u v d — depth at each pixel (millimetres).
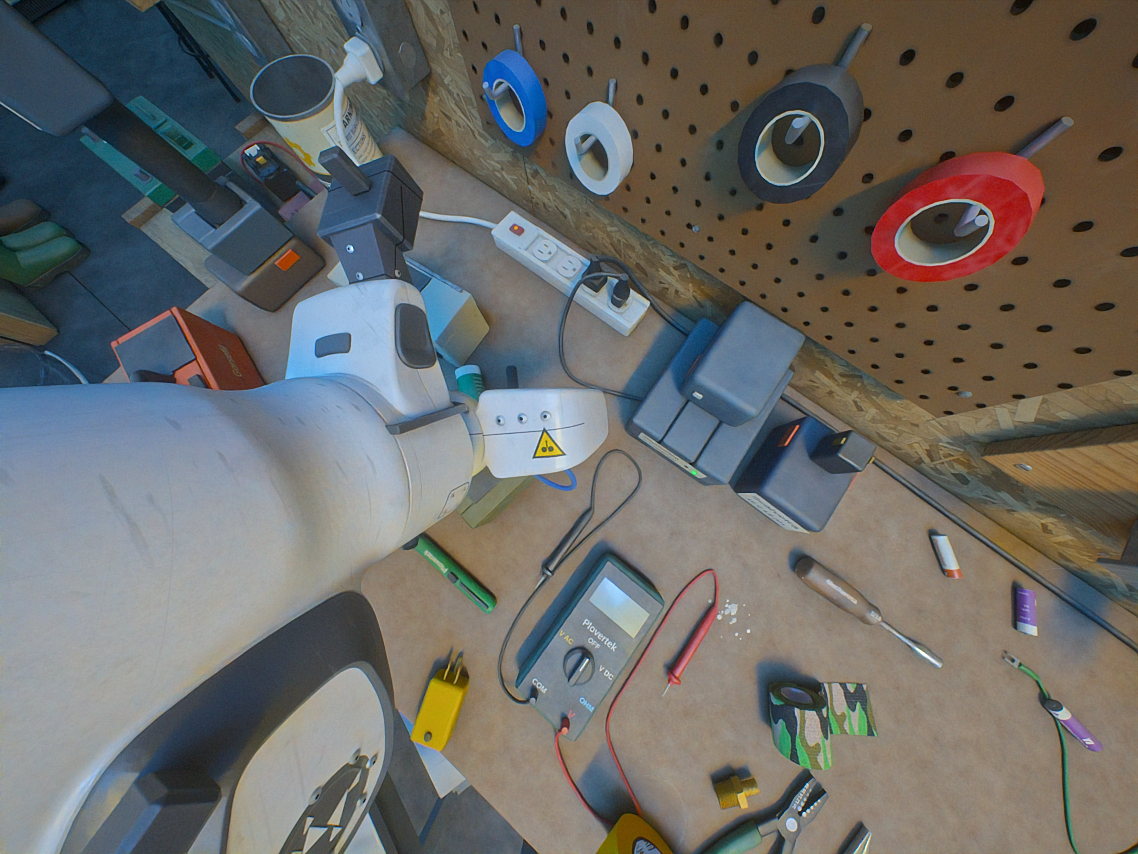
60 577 58
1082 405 255
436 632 388
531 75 288
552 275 459
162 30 1899
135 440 72
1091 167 155
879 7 157
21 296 1496
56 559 58
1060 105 148
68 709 59
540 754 361
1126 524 287
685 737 363
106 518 64
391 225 161
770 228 274
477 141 464
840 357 364
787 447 360
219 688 78
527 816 349
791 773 355
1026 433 300
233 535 79
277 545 88
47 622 56
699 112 240
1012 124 160
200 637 75
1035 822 344
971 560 400
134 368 381
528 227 474
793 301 316
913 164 192
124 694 66
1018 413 290
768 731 363
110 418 73
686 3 198
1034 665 375
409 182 175
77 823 62
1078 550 367
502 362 462
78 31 1903
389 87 404
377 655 114
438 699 350
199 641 75
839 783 352
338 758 100
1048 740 359
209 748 73
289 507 91
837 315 298
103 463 66
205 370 383
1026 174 159
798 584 396
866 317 283
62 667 58
